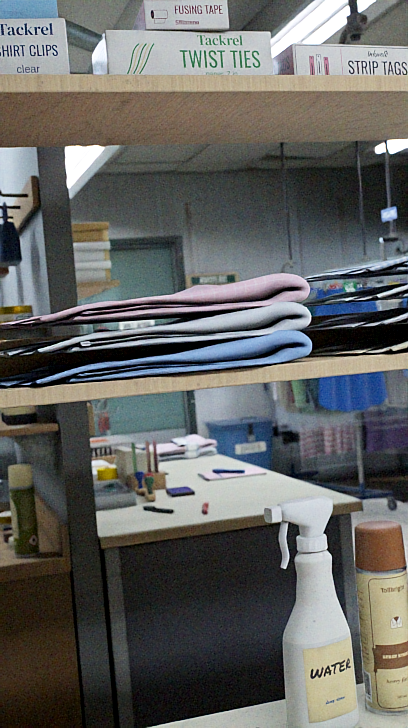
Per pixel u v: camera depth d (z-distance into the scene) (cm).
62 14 393.1
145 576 247.8
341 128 118.8
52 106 96.4
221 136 117.8
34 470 310.7
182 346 114.9
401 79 102.0
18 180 284.0
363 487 687.2
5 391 89.8
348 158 802.3
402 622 118.8
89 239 308.6
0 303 368.1
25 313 243.1
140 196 788.7
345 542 264.5
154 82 94.0
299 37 357.6
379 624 118.6
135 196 787.5
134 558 247.0
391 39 466.7
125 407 793.2
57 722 242.1
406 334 117.8
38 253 254.7
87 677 243.9
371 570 118.6
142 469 324.8
